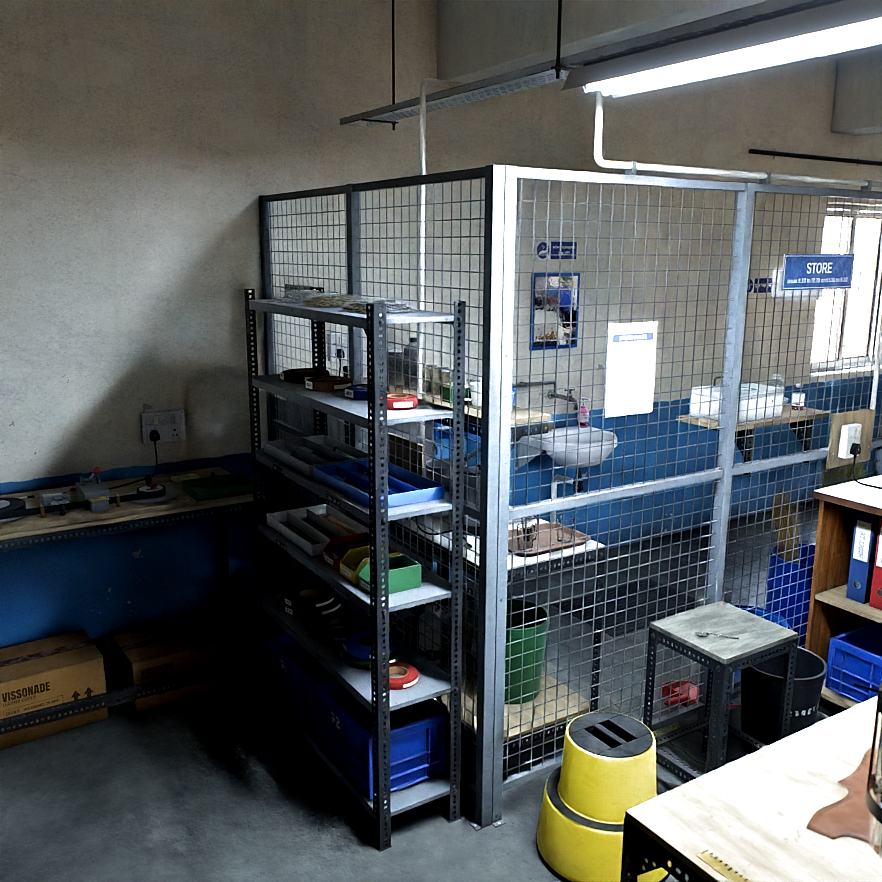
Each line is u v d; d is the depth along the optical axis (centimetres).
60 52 329.2
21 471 349.4
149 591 387.2
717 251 542.1
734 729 309.7
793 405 347.0
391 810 268.8
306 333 404.4
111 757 316.7
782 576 344.6
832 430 340.5
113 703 327.3
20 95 324.8
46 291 342.0
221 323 381.9
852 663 337.1
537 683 311.1
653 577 493.5
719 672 267.6
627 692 365.2
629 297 509.4
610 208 489.0
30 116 327.8
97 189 345.0
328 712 297.0
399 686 269.4
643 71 202.1
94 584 373.5
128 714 345.9
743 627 287.8
